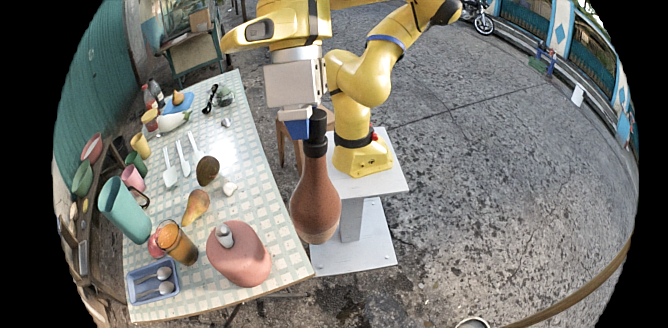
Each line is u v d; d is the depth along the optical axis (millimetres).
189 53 2007
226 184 634
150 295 402
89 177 913
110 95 1817
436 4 484
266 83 244
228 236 395
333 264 1218
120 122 2144
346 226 1170
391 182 832
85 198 854
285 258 526
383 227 1367
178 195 633
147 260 473
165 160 722
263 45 252
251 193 648
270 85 245
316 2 215
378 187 818
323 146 310
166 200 617
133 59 2475
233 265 395
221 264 393
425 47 3403
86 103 1178
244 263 403
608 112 2590
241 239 428
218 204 619
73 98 818
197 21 1688
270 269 502
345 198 789
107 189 422
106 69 1603
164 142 806
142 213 508
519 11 4838
